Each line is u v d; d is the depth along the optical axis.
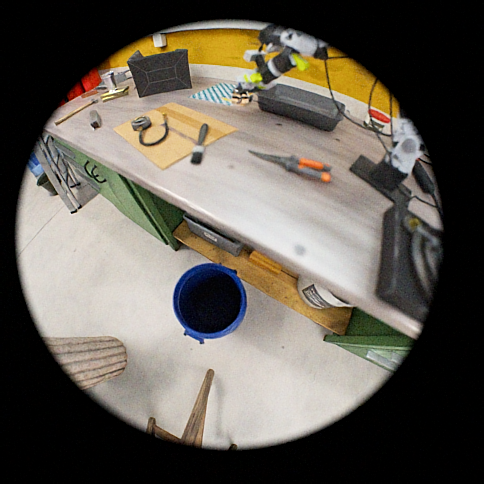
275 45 0.319
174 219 1.103
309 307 0.906
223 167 0.423
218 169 0.419
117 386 0.779
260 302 1.074
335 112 0.625
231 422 0.717
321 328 0.981
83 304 1.018
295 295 0.942
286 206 0.362
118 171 0.462
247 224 0.338
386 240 0.302
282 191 0.384
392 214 0.315
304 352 0.913
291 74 0.679
